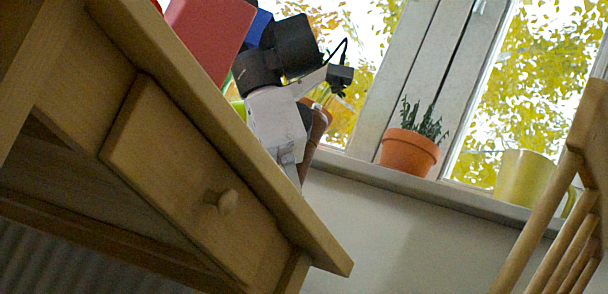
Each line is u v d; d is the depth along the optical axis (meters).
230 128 1.136
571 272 1.157
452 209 1.718
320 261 1.525
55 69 0.947
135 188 1.092
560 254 1.026
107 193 1.244
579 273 1.158
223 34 1.189
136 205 1.240
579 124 0.974
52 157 1.183
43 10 0.894
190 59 1.033
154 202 1.118
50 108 0.955
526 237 0.965
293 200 1.322
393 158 1.820
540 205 0.972
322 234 1.430
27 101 0.906
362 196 1.769
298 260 1.490
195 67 1.044
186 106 1.107
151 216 1.182
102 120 1.028
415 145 1.814
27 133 1.062
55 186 1.337
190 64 1.035
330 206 1.778
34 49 0.897
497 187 1.760
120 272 1.736
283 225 1.415
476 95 2.001
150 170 1.090
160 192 1.118
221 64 1.184
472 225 1.697
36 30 0.893
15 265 1.792
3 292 1.778
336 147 2.033
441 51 2.038
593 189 1.038
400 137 1.820
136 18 0.939
